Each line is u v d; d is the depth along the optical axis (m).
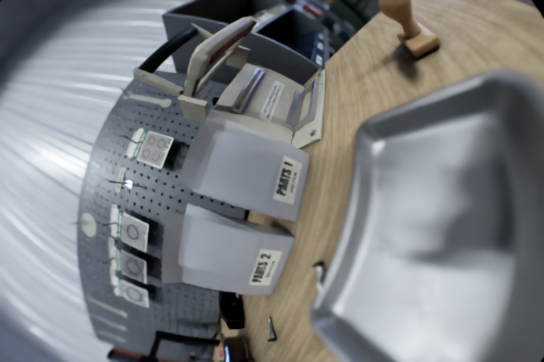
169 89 0.153
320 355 0.054
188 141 0.391
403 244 0.053
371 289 0.059
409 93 0.057
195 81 0.139
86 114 0.195
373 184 0.091
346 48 0.157
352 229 0.084
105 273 0.208
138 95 0.291
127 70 0.269
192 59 0.097
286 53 0.269
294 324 0.106
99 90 0.212
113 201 0.267
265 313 0.167
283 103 0.290
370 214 0.087
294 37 0.564
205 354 0.314
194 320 0.340
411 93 0.055
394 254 0.056
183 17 0.131
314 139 0.208
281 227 0.238
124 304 0.217
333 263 0.083
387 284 0.050
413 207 0.054
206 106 0.192
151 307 0.274
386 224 0.072
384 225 0.073
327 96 0.209
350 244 0.083
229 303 0.254
